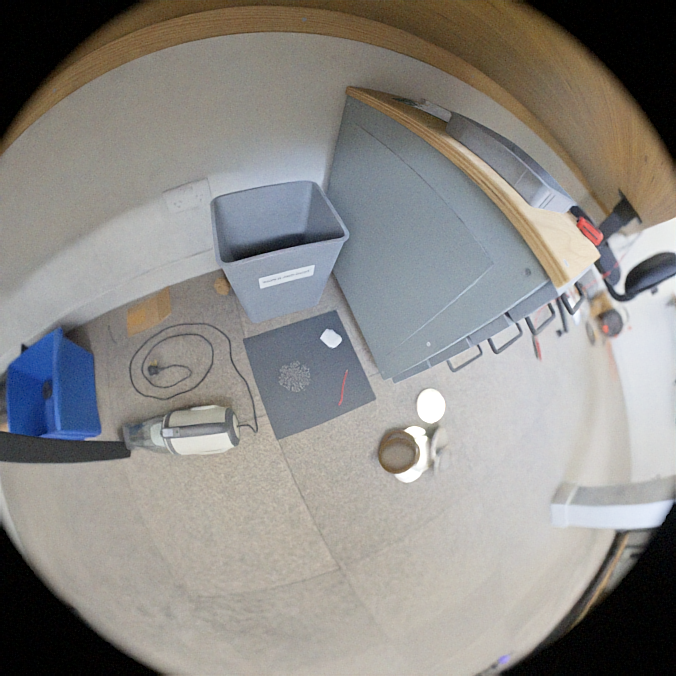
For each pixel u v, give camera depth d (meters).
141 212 0.380
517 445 0.616
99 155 0.196
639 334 0.772
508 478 0.561
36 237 0.196
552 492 0.541
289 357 0.617
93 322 0.532
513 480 0.559
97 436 0.407
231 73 0.205
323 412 0.576
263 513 0.448
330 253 0.453
